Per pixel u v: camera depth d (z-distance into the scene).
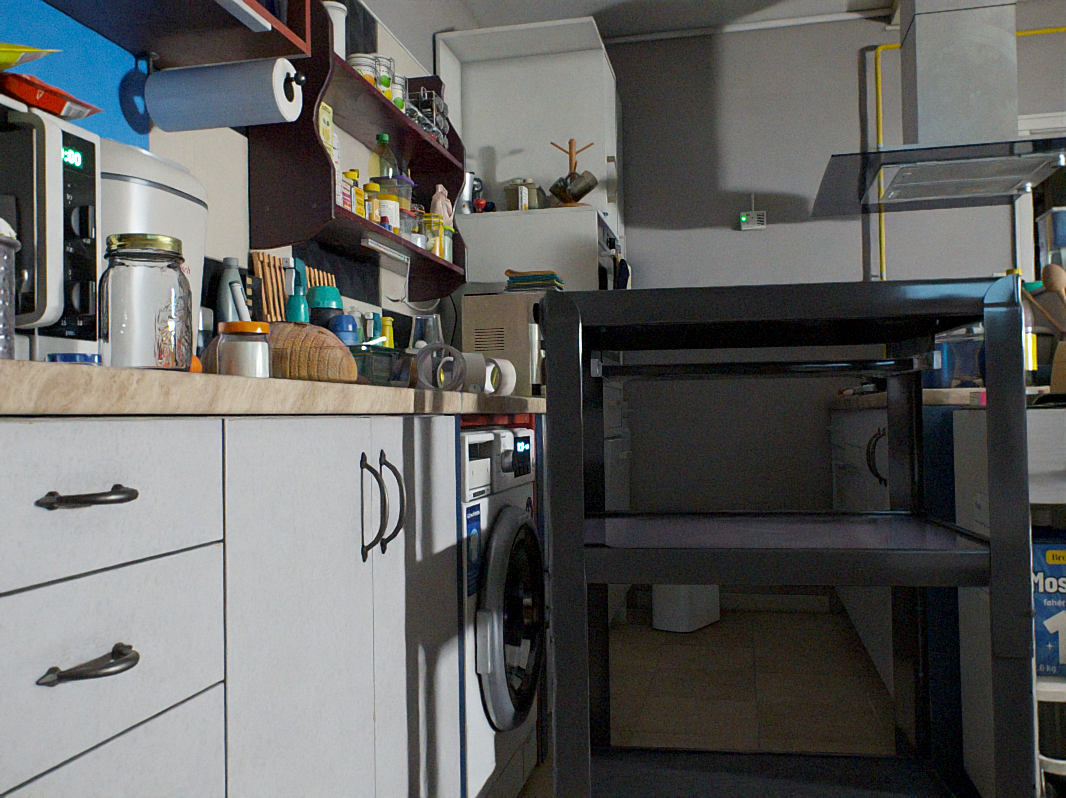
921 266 4.051
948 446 2.151
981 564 1.319
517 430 2.229
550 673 2.494
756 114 4.212
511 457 2.031
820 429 4.128
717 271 4.236
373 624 1.325
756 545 1.451
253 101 1.666
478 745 1.842
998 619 1.312
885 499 2.568
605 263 3.591
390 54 3.073
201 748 0.904
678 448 4.259
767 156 4.198
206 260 1.986
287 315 1.833
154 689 0.834
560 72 3.685
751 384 4.195
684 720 2.704
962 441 2.033
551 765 2.375
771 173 4.193
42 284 0.894
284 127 2.144
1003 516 1.314
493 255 3.458
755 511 1.900
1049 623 1.704
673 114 4.292
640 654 3.453
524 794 2.196
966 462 2.001
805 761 1.847
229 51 1.751
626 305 1.392
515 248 3.440
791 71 4.183
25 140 0.930
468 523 1.807
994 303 1.324
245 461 0.994
